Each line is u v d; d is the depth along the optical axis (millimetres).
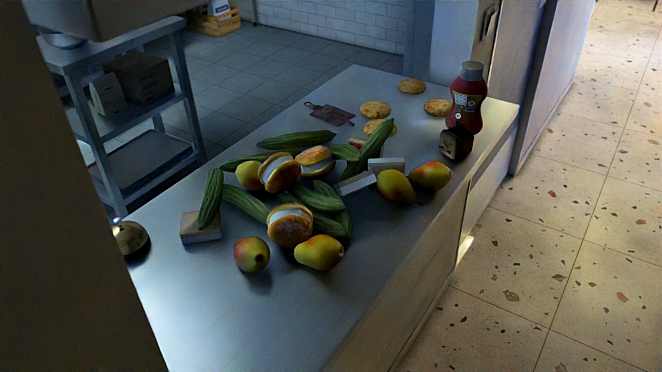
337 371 1274
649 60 3910
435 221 988
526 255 2241
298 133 1185
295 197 1017
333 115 1311
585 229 2368
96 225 499
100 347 556
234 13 4913
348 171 1047
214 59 4124
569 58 3086
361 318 797
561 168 2770
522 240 2319
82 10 413
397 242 931
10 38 376
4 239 423
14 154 407
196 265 896
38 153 424
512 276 2143
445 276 2031
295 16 4505
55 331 498
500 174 2559
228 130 3191
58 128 432
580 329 1916
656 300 2018
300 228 881
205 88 3690
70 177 457
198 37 4544
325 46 4290
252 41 4428
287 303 822
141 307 592
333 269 880
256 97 3552
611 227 2374
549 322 1947
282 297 832
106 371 576
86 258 501
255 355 744
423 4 2933
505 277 2139
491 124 1268
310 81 3740
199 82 3776
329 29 4369
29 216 435
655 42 4204
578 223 2403
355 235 949
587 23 3290
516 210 2492
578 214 2456
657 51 4050
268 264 894
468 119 1189
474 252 2264
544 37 2257
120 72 2244
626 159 2825
